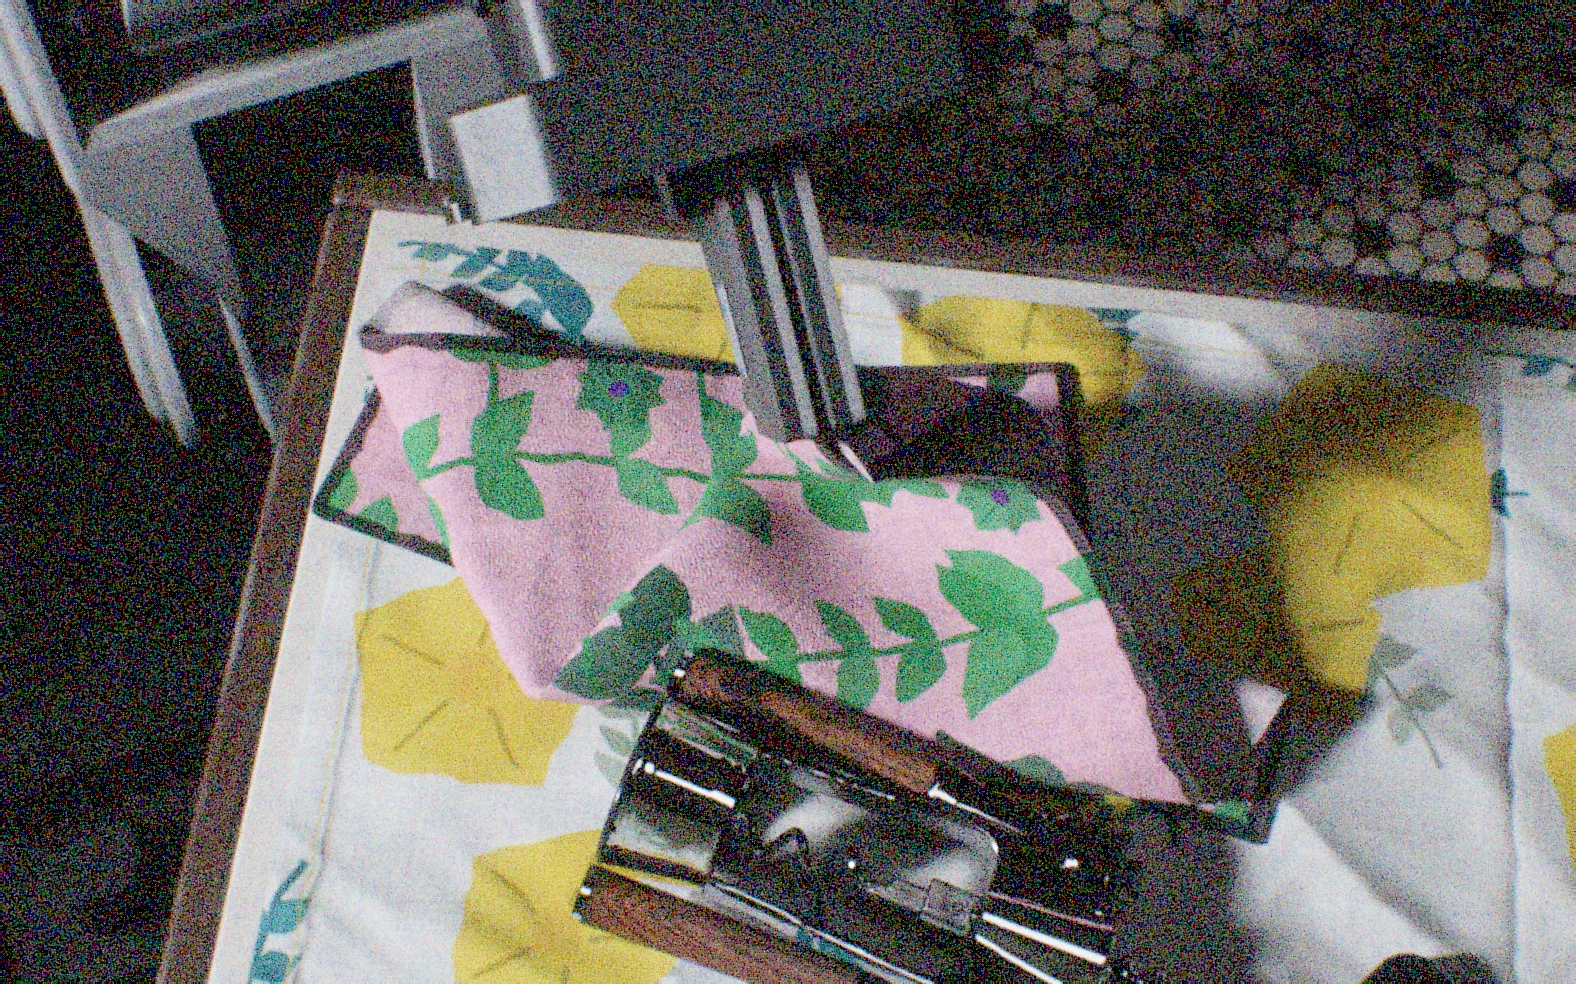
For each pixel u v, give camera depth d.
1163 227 1.540
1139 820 0.575
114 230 1.123
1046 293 0.641
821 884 0.567
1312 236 1.540
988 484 0.579
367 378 0.625
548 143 0.490
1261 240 1.537
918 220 1.537
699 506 0.593
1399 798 0.580
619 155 0.493
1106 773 0.564
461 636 0.592
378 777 0.576
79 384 1.276
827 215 1.537
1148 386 0.627
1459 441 0.624
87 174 0.892
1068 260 0.647
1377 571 0.607
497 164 0.496
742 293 0.516
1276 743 0.583
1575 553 0.610
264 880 0.565
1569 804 0.581
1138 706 0.563
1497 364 0.634
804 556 0.588
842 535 0.596
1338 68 1.599
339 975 0.554
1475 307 0.643
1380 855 0.574
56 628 1.214
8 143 1.342
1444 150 1.572
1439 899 0.569
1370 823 0.577
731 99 0.498
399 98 0.997
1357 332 0.639
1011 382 0.626
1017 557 0.584
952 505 0.591
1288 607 0.602
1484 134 1.578
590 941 0.559
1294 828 0.576
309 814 0.571
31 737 1.188
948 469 0.602
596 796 0.575
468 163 0.499
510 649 0.581
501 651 0.583
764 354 0.519
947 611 0.584
